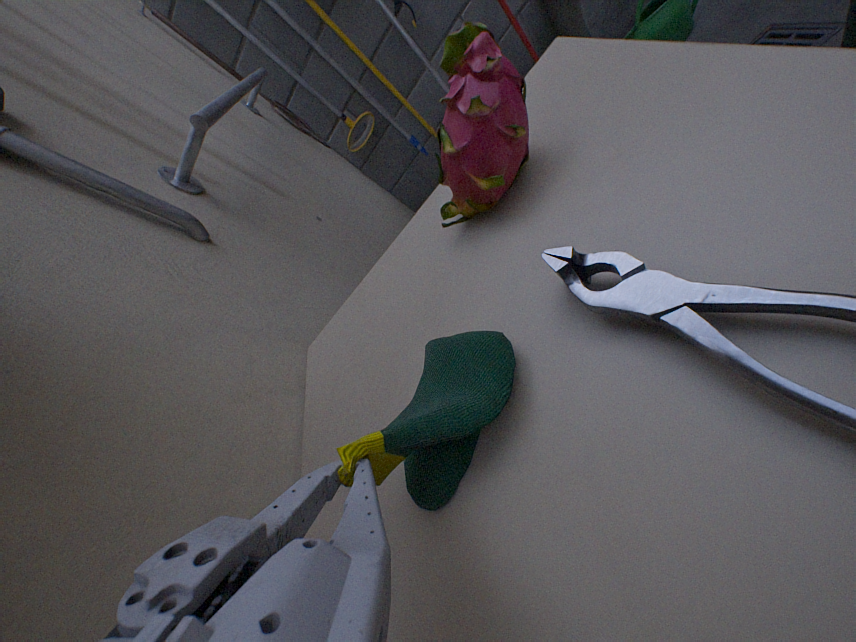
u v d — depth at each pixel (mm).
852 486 91
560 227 203
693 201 149
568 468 149
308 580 76
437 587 179
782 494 100
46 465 240
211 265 487
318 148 1345
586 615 125
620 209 176
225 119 885
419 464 212
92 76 600
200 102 847
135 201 439
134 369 322
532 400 175
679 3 1051
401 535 213
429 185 1765
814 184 120
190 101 810
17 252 321
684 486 117
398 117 1477
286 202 803
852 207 111
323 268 712
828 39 823
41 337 289
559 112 244
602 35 1243
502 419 185
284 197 814
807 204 119
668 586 111
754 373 102
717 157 148
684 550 111
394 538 217
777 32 918
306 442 379
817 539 92
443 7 1241
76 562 220
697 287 120
